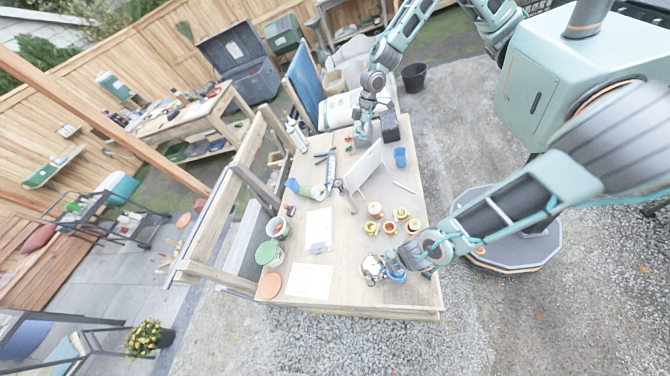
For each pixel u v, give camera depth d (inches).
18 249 119.12
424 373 46.76
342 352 54.38
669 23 17.14
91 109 60.68
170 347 72.57
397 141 48.85
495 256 46.06
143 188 154.72
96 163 153.88
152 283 93.92
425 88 104.91
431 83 105.55
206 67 203.22
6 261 115.20
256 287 42.74
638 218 49.07
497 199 12.17
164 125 111.99
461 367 45.28
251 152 50.45
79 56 152.37
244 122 135.13
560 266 48.94
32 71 51.70
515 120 26.73
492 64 97.35
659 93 7.48
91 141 153.04
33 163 127.96
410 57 127.25
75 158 144.49
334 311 47.29
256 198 52.63
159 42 197.62
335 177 49.25
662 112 7.27
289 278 38.46
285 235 42.76
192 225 108.05
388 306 30.46
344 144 55.02
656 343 38.34
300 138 57.80
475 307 50.14
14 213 118.27
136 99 175.96
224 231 96.80
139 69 188.33
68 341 65.06
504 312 47.82
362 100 27.19
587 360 39.92
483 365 44.32
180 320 77.45
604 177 8.51
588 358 40.01
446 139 81.96
